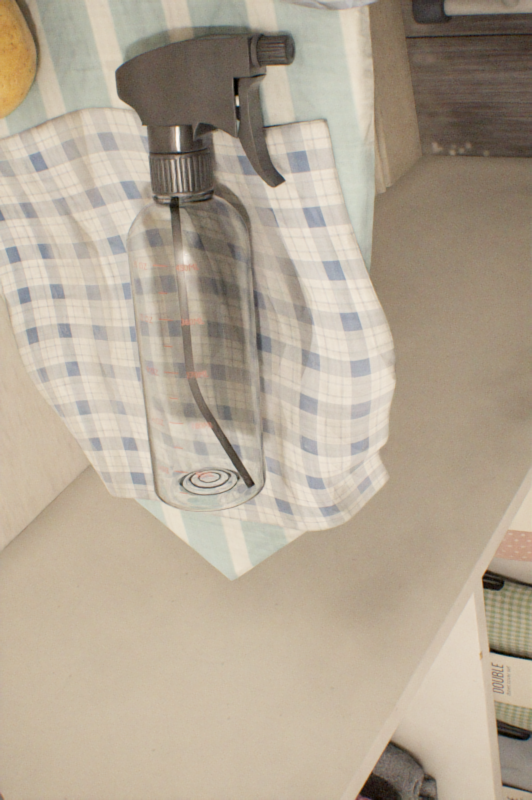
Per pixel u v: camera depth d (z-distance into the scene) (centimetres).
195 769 69.2
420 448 93.9
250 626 79.6
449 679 91.0
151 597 84.4
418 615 77.1
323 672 74.3
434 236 128.8
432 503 87.4
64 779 70.5
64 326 73.7
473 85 142.3
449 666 90.1
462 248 124.7
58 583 88.0
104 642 81.1
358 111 54.3
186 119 54.9
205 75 53.8
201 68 53.7
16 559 91.7
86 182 65.7
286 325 63.9
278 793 66.4
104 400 75.6
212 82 53.9
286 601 81.1
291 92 55.5
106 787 69.3
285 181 56.4
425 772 99.7
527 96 139.4
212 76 53.8
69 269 70.5
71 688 77.6
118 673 78.0
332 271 60.1
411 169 148.0
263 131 57.1
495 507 85.4
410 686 72.2
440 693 92.5
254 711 72.5
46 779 70.7
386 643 75.4
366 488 72.6
